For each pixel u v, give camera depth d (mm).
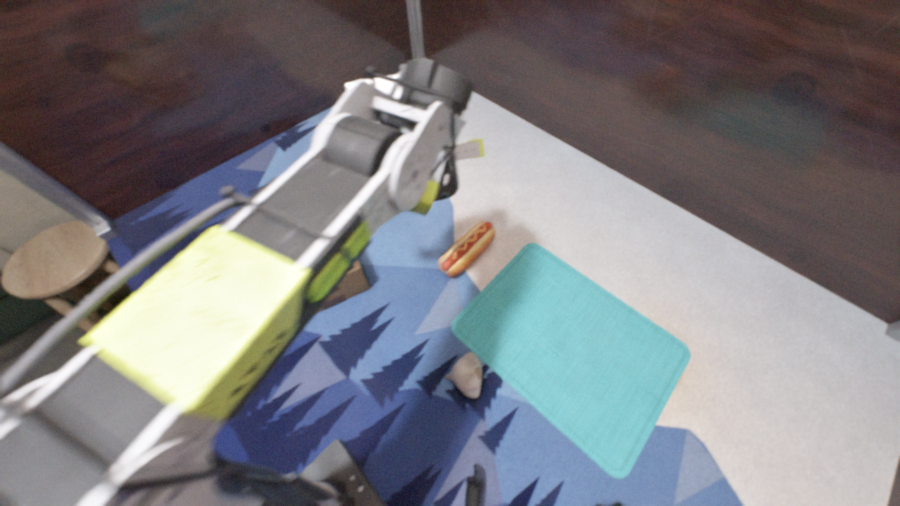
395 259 717
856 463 510
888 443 524
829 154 543
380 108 267
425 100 275
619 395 564
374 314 650
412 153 225
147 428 134
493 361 597
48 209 1155
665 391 567
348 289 640
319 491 387
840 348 604
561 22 723
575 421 544
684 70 616
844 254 610
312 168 221
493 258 716
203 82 748
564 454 521
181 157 806
